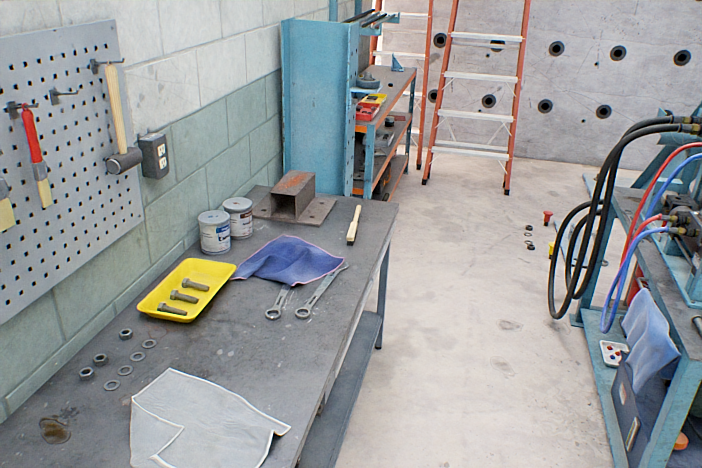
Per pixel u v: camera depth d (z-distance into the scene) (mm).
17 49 1115
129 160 1422
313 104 2621
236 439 1208
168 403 1305
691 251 1815
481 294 3163
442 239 3749
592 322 2787
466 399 2415
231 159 2223
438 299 3101
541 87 5014
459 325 2892
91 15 1333
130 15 1476
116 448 1186
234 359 1453
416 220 3998
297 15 2743
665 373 1642
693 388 1550
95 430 1227
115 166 1388
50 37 1194
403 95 4753
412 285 3220
